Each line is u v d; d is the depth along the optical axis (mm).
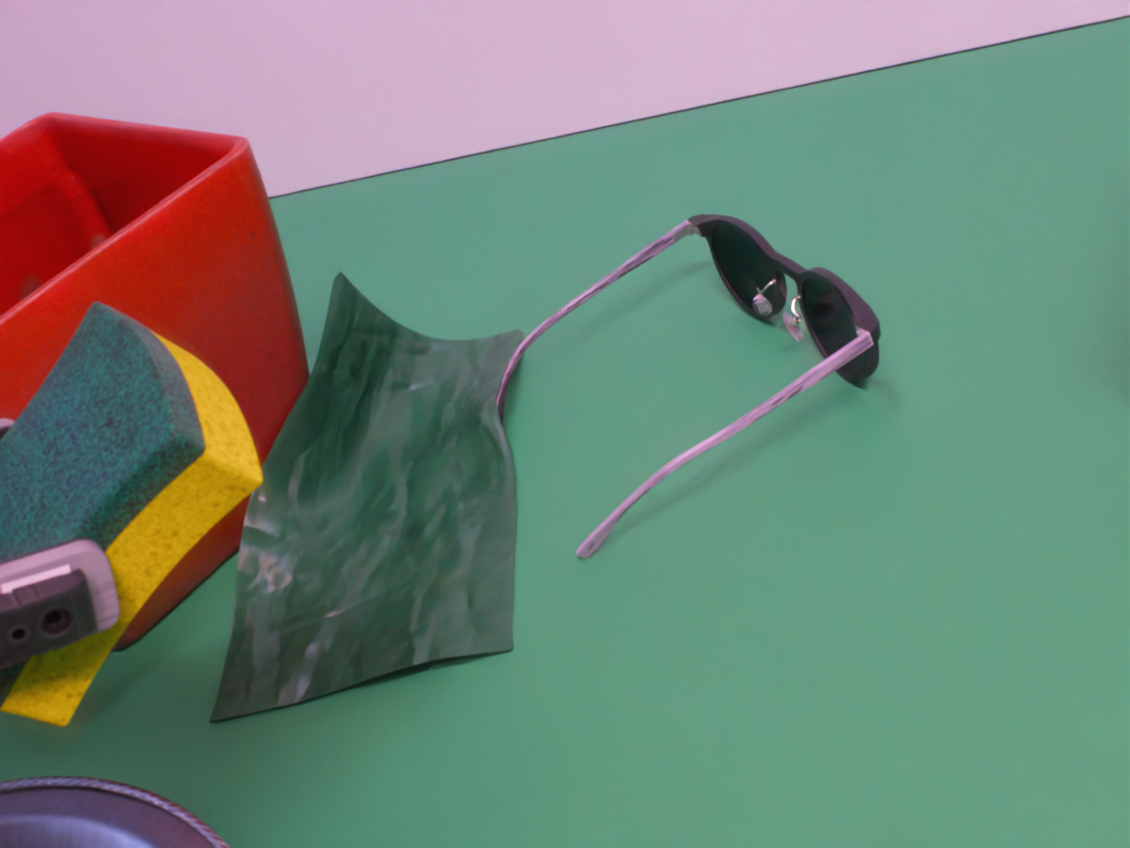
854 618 469
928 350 568
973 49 833
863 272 628
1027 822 389
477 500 580
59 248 686
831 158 719
